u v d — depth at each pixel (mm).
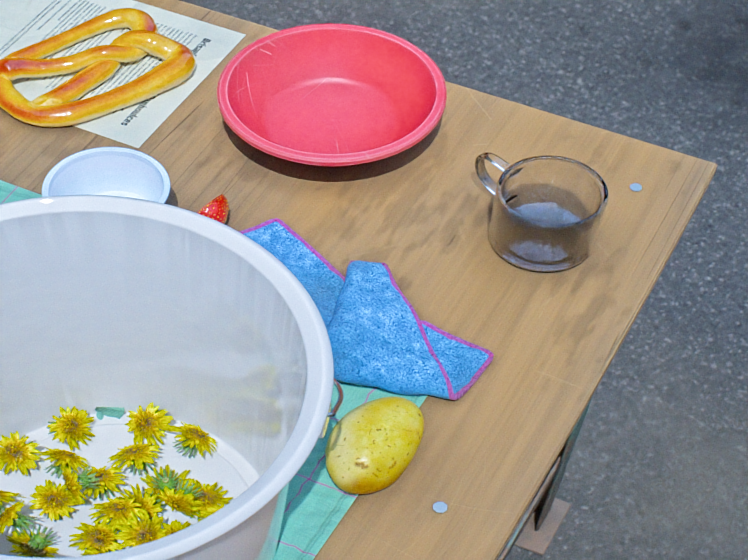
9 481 1010
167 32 1368
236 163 1244
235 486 1007
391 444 987
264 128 1265
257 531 818
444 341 1098
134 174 1192
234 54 1345
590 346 1098
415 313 1106
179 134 1270
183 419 1045
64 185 1178
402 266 1159
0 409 1002
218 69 1330
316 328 809
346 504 999
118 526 939
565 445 1636
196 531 716
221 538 767
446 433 1043
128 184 1203
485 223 1191
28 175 1235
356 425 997
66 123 1268
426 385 1056
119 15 1361
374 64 1295
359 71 1303
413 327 1095
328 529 985
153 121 1281
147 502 972
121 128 1275
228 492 1003
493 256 1166
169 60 1308
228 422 1010
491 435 1041
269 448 965
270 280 840
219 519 721
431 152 1251
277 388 901
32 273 919
